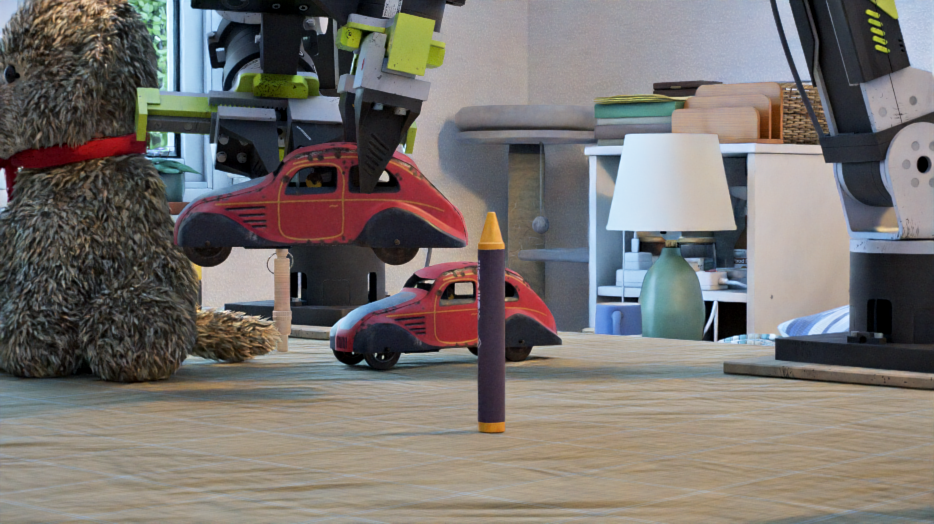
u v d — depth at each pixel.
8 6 3.502
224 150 1.205
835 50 1.230
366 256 1.631
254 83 1.219
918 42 3.722
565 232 4.359
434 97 4.182
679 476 0.816
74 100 1.213
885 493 0.769
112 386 1.188
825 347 1.235
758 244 3.496
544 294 4.204
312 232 1.105
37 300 1.237
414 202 1.113
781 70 3.942
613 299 3.791
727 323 4.026
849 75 1.216
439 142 4.199
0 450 0.900
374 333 1.279
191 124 1.214
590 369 1.292
